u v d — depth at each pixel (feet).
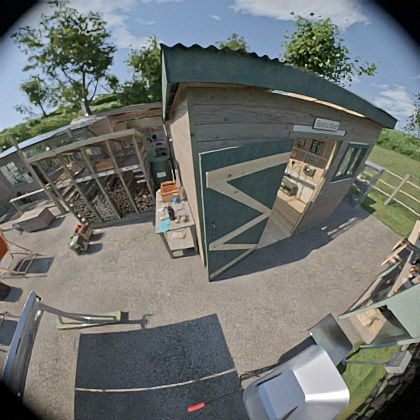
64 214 10.897
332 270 6.025
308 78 2.036
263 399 2.212
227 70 1.714
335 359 2.966
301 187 11.077
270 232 8.534
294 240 7.893
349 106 2.666
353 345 3.243
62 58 24.128
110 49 33.434
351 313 3.686
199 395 2.872
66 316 3.429
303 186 10.839
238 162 2.711
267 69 1.817
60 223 9.839
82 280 6.036
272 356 3.673
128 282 6.177
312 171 9.331
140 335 4.367
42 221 8.819
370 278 5.194
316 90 2.224
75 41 25.146
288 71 1.894
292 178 11.849
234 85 2.847
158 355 3.853
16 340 1.038
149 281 6.269
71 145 5.330
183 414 2.393
